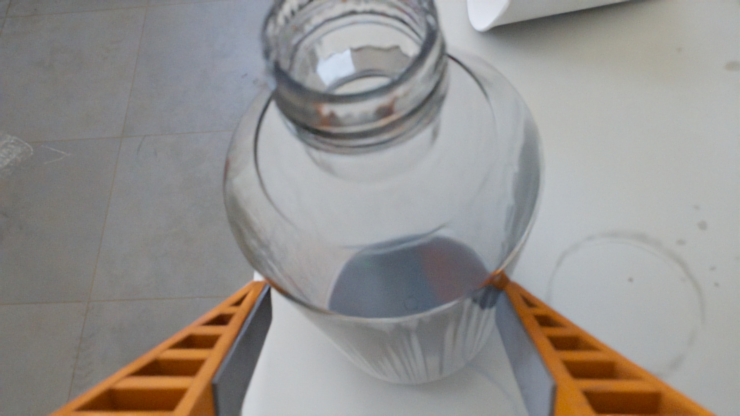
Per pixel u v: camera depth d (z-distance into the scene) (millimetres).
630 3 283
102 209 1265
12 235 1265
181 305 1154
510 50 281
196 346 121
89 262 1217
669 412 96
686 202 240
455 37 288
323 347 234
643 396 98
